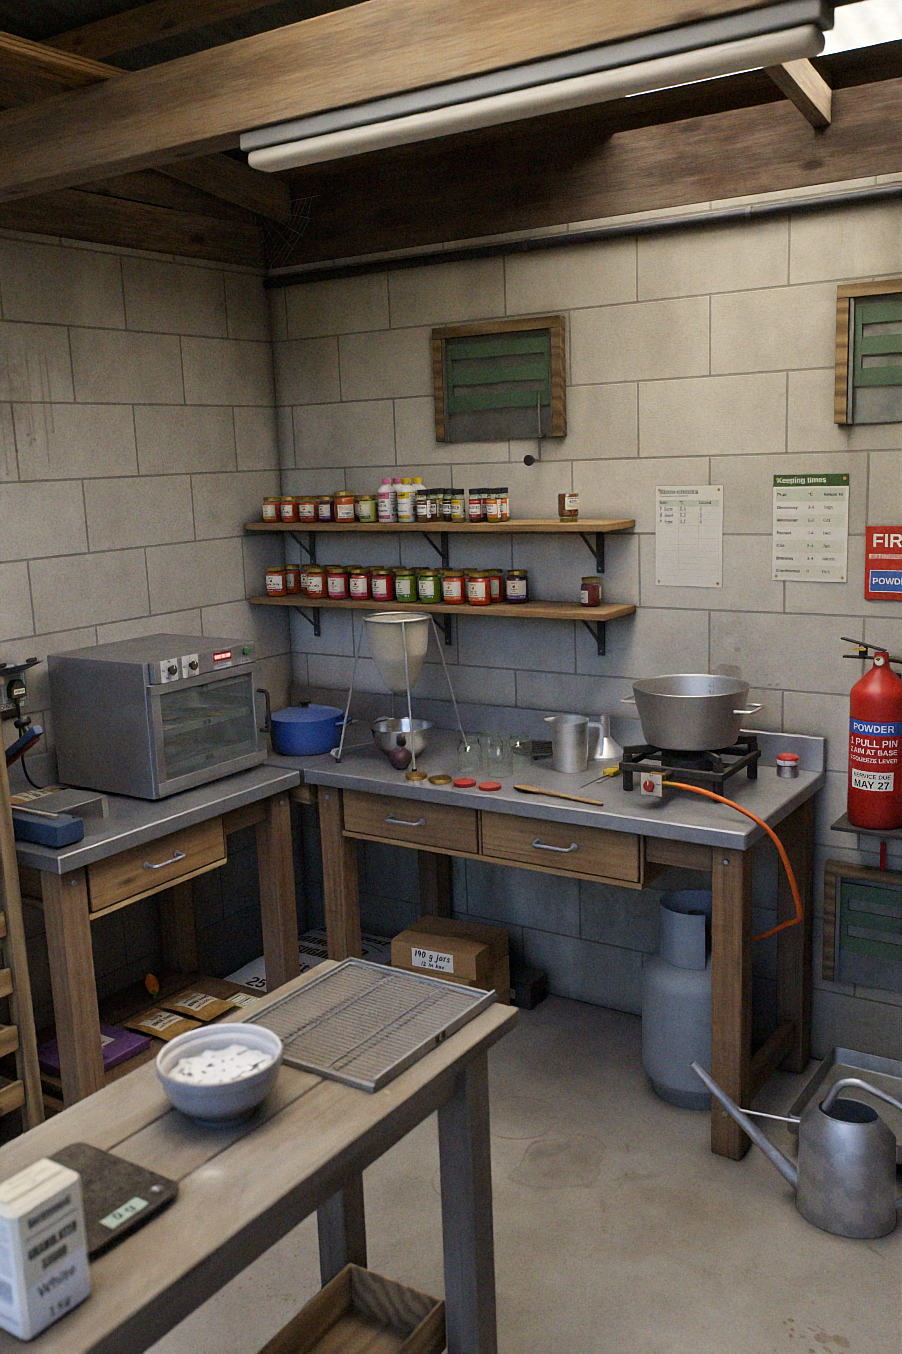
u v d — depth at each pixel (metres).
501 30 2.102
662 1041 3.346
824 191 3.177
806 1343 2.478
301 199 4.117
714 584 3.532
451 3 2.146
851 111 3.107
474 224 3.767
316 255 4.123
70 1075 3.091
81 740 3.484
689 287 3.423
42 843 3.043
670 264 3.442
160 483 3.905
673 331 3.471
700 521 3.523
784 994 3.515
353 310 4.078
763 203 3.269
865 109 3.088
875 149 3.091
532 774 3.521
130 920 3.931
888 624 3.279
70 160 2.739
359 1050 2.002
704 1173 3.070
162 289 3.855
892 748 3.168
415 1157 3.187
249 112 2.435
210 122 2.495
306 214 4.117
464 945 3.791
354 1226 2.335
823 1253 2.751
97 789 3.529
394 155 3.936
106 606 3.756
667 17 1.939
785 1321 2.543
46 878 3.002
